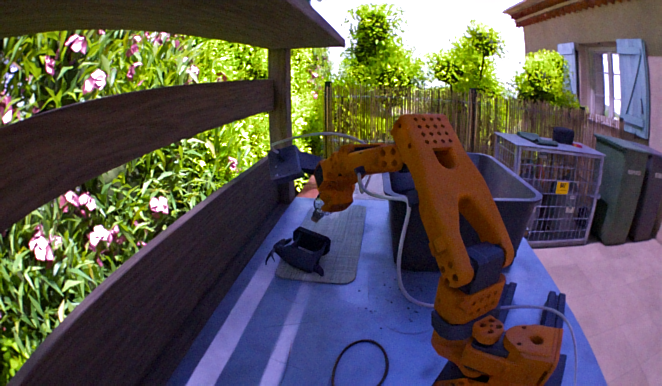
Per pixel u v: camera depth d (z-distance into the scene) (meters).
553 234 2.199
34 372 0.090
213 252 0.459
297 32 0.456
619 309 1.179
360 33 2.649
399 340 0.348
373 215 0.709
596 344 1.011
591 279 1.578
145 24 0.242
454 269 0.207
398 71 2.730
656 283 1.208
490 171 0.658
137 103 0.272
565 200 2.060
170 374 0.268
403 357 0.320
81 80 0.639
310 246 0.545
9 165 0.109
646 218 1.764
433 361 0.308
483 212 0.235
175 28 0.300
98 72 0.554
